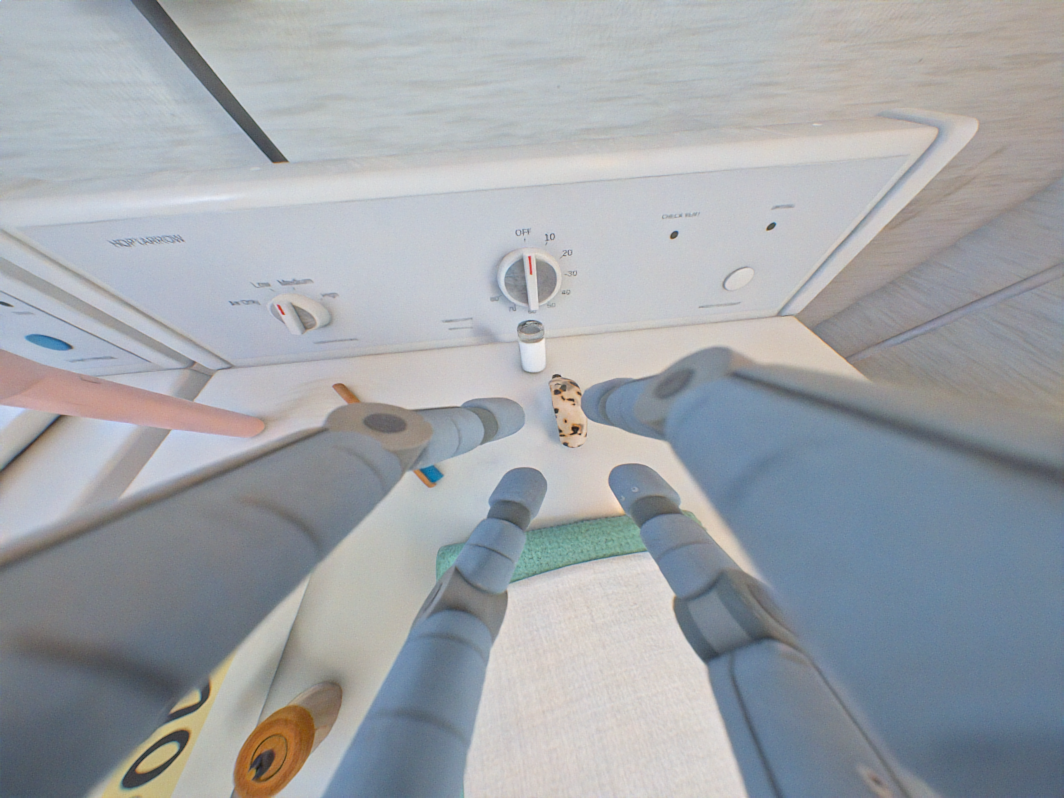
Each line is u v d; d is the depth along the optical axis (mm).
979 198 381
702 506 188
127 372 296
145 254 189
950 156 182
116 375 291
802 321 664
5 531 197
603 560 154
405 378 271
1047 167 348
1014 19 222
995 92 267
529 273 205
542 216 193
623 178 179
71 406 143
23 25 179
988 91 266
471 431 73
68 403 142
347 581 170
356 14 188
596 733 116
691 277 250
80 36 185
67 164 248
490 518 94
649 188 184
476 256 213
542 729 118
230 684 123
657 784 108
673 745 114
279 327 254
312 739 115
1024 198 389
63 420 257
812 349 272
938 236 442
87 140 234
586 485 200
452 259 214
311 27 191
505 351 289
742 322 301
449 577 73
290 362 295
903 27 220
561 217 195
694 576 64
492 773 111
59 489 215
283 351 280
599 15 199
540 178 175
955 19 219
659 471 204
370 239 195
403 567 173
